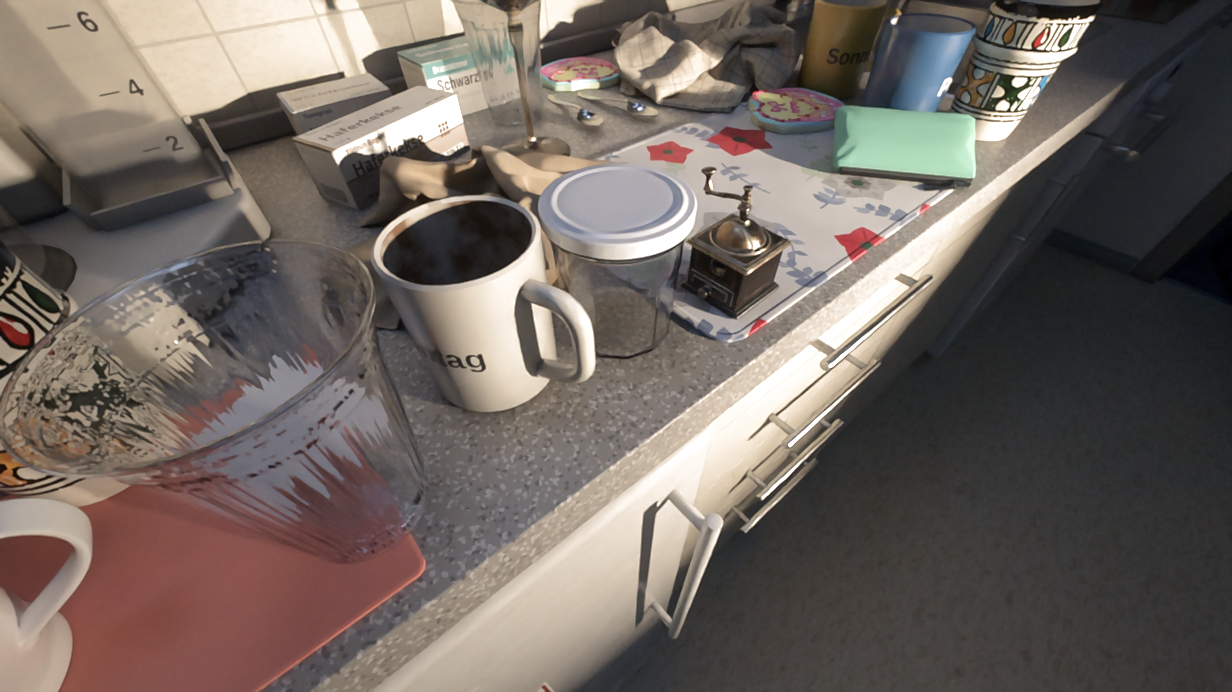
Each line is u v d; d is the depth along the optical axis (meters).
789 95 0.554
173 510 0.230
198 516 0.227
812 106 0.529
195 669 0.184
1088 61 0.652
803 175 0.444
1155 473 1.199
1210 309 1.601
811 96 0.549
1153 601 1.000
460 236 0.259
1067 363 1.453
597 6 0.700
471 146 0.508
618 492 0.270
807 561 1.072
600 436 0.256
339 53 0.537
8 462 0.195
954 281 0.906
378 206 0.423
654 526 0.365
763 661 0.943
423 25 0.574
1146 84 0.802
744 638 0.971
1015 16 0.415
